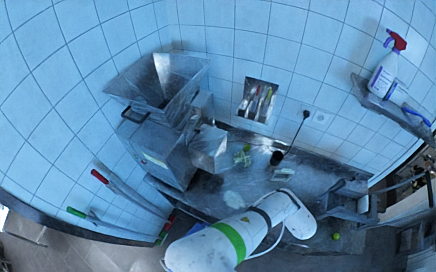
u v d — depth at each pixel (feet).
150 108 1.499
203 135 2.446
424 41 0.610
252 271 4.027
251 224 1.217
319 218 2.386
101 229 2.307
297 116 2.814
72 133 1.555
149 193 3.713
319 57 1.875
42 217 1.125
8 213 2.023
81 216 1.622
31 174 1.036
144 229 3.878
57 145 1.371
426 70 0.816
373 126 2.058
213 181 3.193
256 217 1.331
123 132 2.121
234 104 3.310
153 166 2.390
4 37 0.384
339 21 1.365
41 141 1.147
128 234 3.188
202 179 3.225
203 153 2.265
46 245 3.638
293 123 2.975
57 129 1.336
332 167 3.179
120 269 3.898
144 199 3.561
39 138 1.117
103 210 2.323
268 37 2.031
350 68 1.716
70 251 3.892
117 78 1.830
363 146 2.446
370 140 2.266
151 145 1.975
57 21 0.880
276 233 2.482
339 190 2.189
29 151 1.002
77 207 1.763
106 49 1.639
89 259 3.896
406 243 2.394
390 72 1.099
